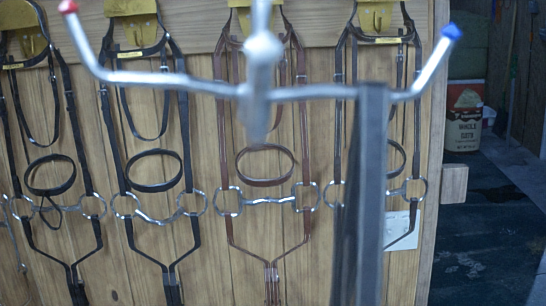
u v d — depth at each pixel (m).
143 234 1.302
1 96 1.102
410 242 1.311
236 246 1.238
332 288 0.457
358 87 0.364
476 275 3.055
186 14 1.093
